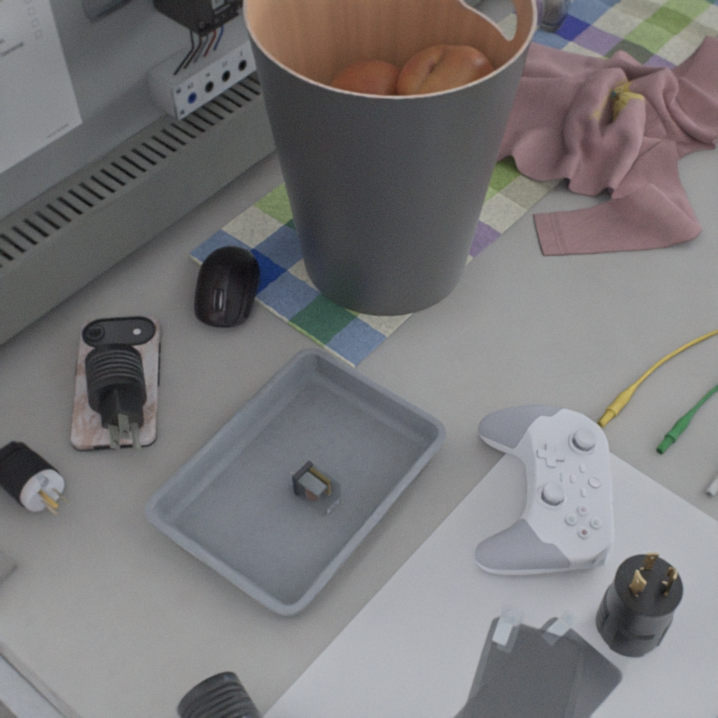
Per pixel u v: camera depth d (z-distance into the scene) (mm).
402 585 835
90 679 782
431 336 993
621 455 918
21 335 977
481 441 922
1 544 846
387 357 976
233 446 900
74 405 918
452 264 974
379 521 870
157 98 982
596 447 875
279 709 771
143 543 851
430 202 867
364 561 848
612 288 1037
